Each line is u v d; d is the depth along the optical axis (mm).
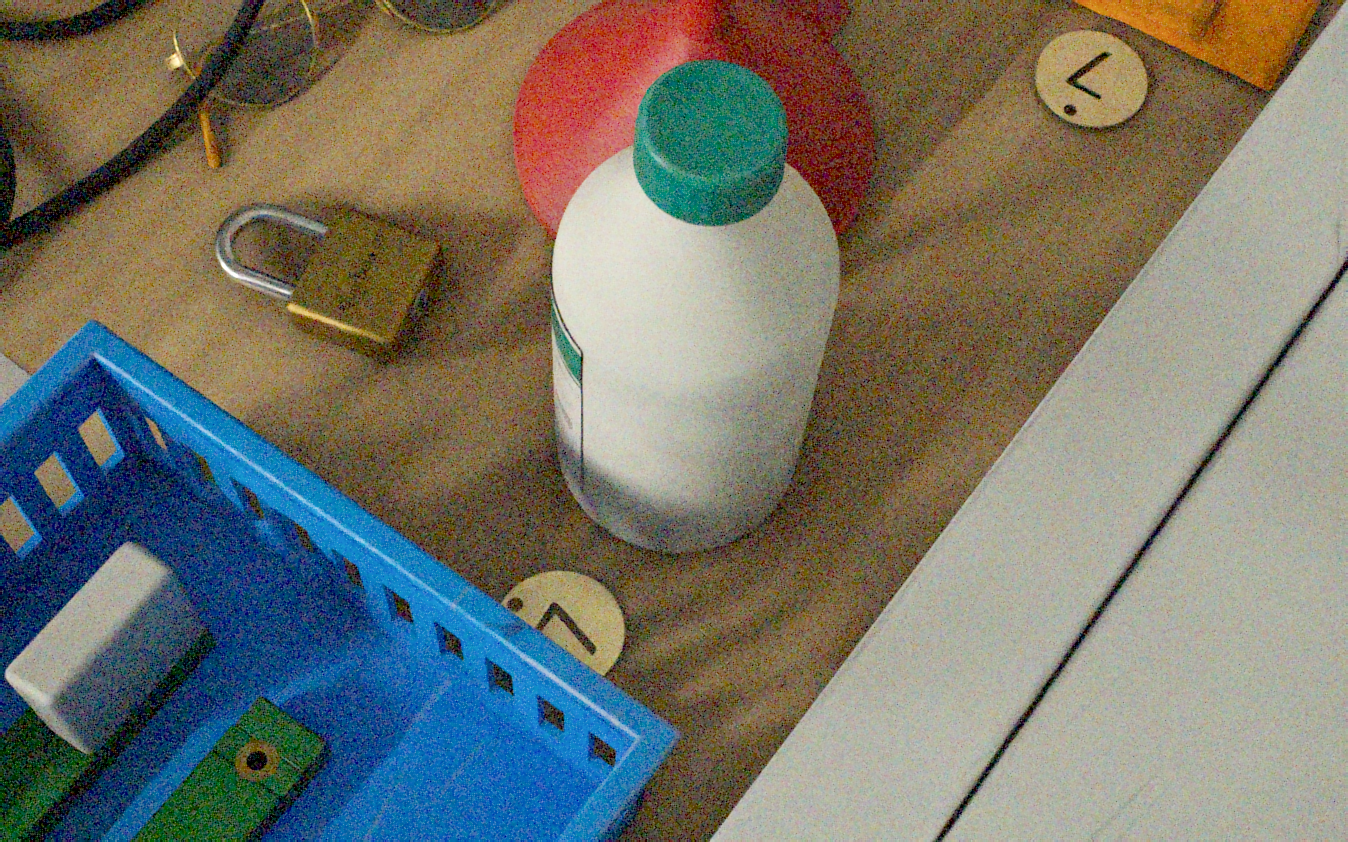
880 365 662
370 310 633
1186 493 250
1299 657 242
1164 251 261
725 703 615
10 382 629
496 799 595
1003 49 711
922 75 704
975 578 242
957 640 238
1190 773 236
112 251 648
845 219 671
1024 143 698
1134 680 239
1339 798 236
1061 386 252
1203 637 242
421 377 644
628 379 519
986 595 241
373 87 679
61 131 661
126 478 611
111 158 655
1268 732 238
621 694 531
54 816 572
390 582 553
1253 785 236
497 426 640
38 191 653
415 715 601
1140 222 691
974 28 713
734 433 546
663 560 630
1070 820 232
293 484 542
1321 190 266
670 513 595
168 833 567
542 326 654
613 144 639
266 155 666
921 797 231
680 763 607
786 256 504
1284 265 261
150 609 542
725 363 511
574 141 649
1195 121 708
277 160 666
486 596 537
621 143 638
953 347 667
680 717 612
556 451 639
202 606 607
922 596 240
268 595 610
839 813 230
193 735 593
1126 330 256
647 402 527
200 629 582
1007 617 240
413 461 633
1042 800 233
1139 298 258
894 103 698
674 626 622
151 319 641
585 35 664
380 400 639
